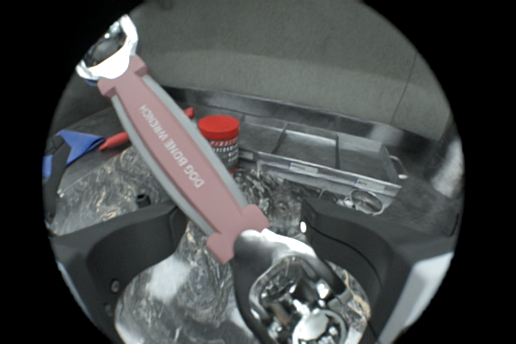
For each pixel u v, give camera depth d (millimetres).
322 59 516
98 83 88
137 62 91
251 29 532
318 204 89
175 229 85
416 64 421
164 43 649
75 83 579
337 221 73
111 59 95
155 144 84
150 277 213
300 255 85
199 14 548
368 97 530
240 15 515
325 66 525
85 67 91
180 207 85
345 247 73
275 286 97
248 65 603
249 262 84
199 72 678
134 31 97
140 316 178
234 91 677
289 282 98
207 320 184
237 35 556
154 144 84
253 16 506
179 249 245
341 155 466
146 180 348
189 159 85
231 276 223
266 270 84
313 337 71
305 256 85
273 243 86
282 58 554
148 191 326
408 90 472
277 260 85
